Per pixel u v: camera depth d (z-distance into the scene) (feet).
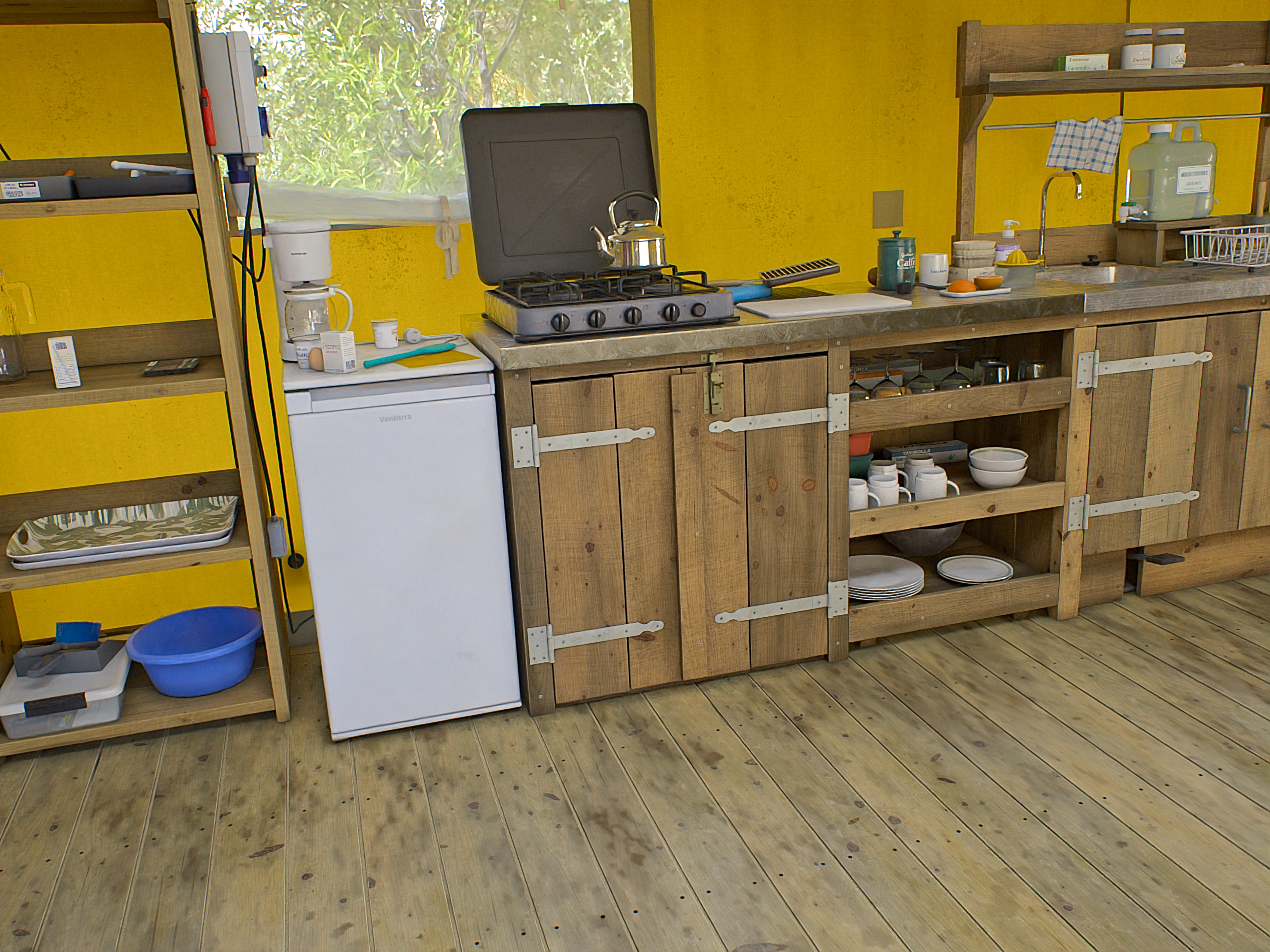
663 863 6.702
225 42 7.713
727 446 8.461
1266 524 10.234
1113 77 10.074
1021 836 6.791
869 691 8.704
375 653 8.152
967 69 10.117
